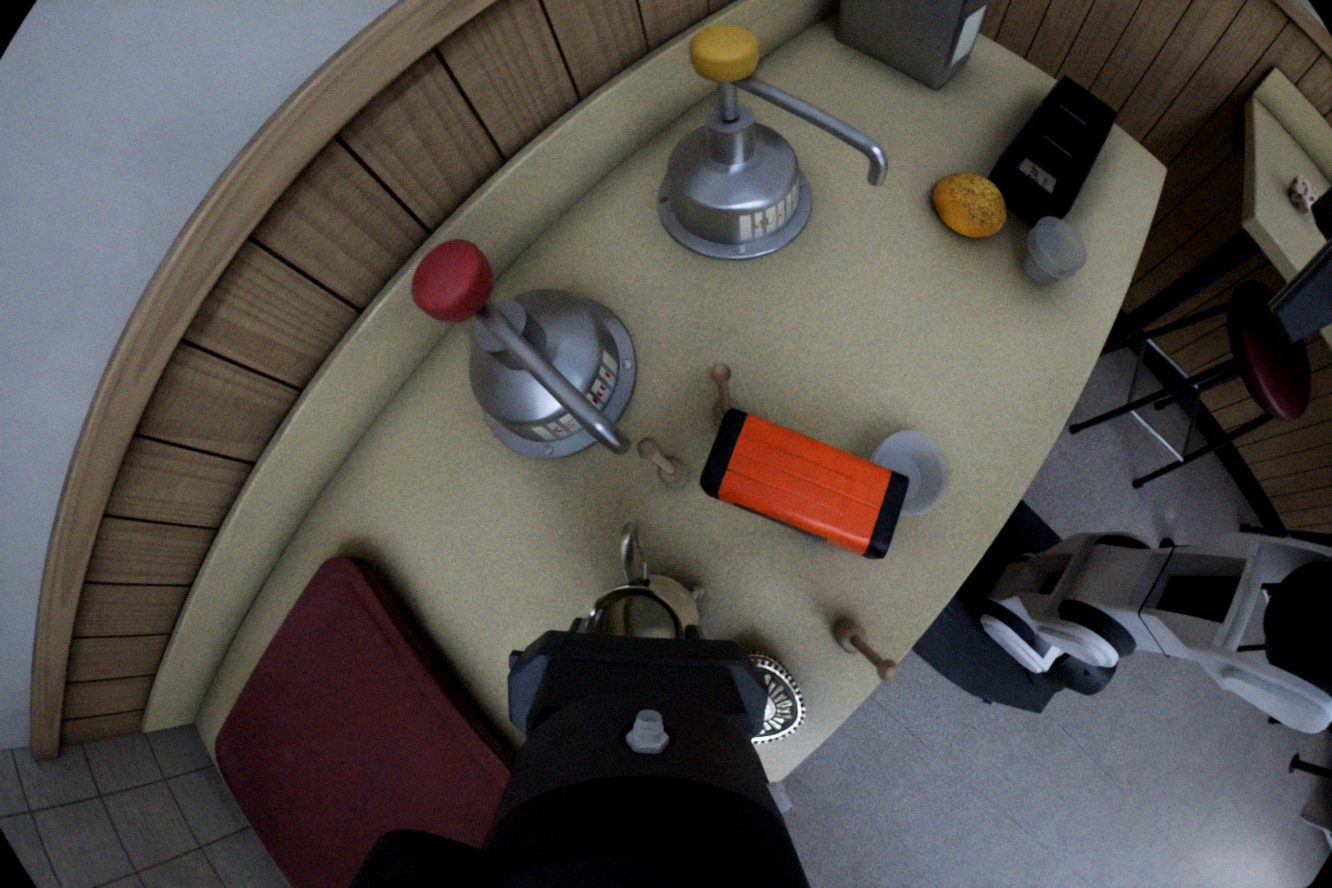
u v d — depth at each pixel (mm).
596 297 409
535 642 204
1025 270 354
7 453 116
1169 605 379
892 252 376
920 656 1032
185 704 364
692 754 105
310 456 374
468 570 374
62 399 150
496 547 375
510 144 346
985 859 891
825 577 332
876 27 390
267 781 338
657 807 83
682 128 440
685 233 403
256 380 295
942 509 328
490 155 339
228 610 374
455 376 415
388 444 413
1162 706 873
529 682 186
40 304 112
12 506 127
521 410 337
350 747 335
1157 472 937
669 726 116
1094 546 544
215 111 153
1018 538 948
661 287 401
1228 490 956
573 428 367
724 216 360
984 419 336
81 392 163
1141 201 346
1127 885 717
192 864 250
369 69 202
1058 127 355
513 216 389
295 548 410
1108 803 839
